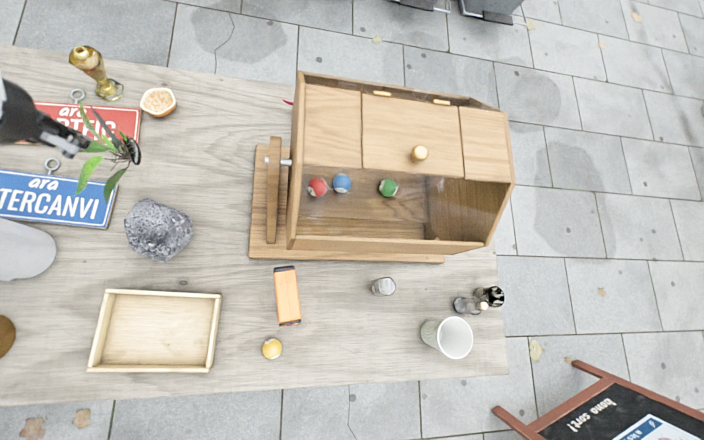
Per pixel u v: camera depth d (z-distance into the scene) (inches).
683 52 101.64
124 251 26.36
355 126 17.41
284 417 52.57
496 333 32.23
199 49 64.18
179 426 49.04
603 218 78.08
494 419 60.44
